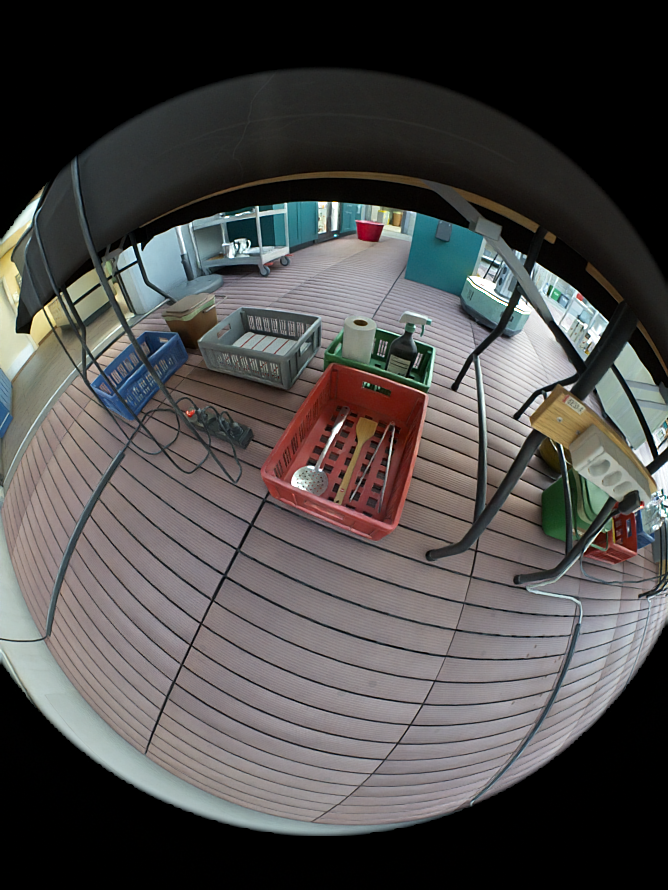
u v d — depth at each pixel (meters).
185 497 0.588
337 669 0.378
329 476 0.619
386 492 0.597
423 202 0.362
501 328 0.450
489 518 0.330
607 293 0.197
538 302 0.217
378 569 0.507
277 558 0.519
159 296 1.351
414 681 0.347
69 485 0.574
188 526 0.546
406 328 0.639
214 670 0.355
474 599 0.448
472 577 0.503
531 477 0.628
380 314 1.128
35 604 0.264
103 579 0.428
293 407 0.758
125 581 0.441
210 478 0.622
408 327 0.630
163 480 0.612
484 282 1.097
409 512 0.581
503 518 0.559
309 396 0.581
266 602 0.462
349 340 0.640
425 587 0.478
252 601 0.461
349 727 0.282
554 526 0.471
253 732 0.259
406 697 0.323
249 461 0.653
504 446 0.694
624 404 0.640
